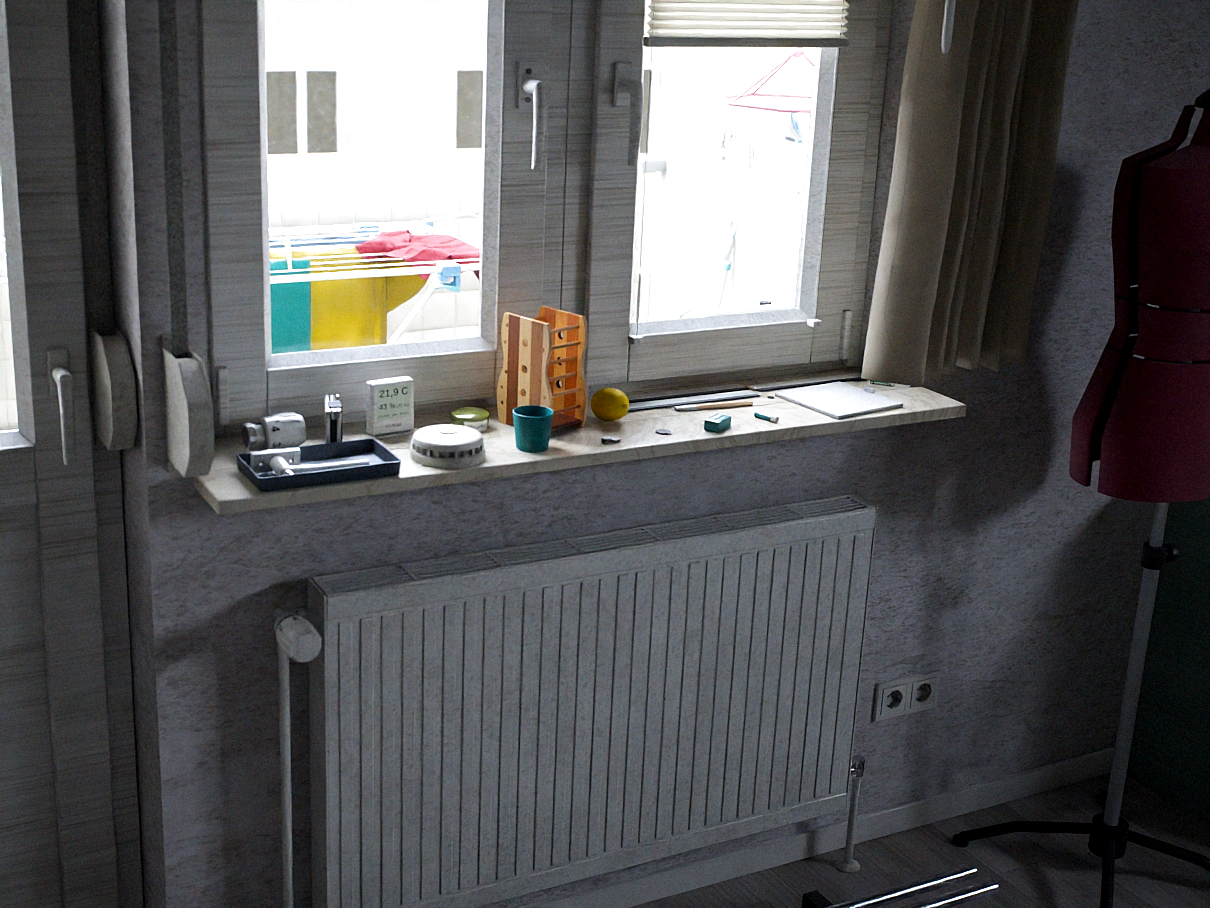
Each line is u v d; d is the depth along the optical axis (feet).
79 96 7.313
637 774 8.985
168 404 7.337
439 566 8.128
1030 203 8.954
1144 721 11.241
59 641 7.967
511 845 8.710
